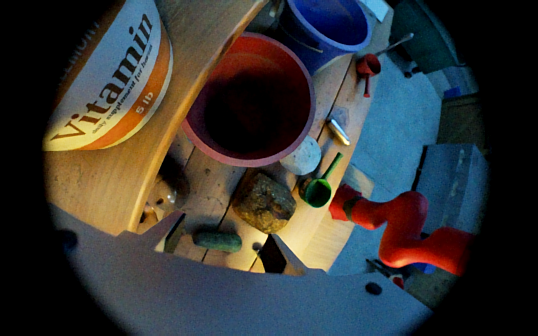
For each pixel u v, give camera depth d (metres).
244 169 0.439
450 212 1.301
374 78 0.544
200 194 0.413
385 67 1.710
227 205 0.434
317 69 0.407
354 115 0.524
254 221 0.382
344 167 0.525
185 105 0.127
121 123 0.085
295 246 0.499
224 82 0.358
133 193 0.116
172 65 0.114
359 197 0.579
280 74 0.304
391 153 1.798
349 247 1.722
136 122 0.100
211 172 0.417
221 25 0.124
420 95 1.967
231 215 0.439
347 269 1.758
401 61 1.810
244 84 0.397
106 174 0.108
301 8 0.352
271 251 0.091
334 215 0.683
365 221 0.492
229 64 0.294
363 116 0.535
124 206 0.114
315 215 0.508
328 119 0.472
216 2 0.119
